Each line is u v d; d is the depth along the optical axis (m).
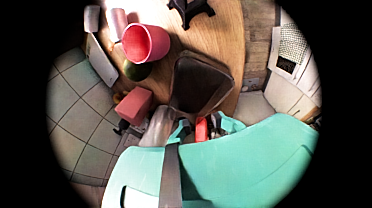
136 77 0.124
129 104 0.171
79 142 0.087
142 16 0.067
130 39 0.068
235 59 0.111
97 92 0.194
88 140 0.127
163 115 0.249
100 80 0.204
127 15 0.057
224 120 0.072
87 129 0.134
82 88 0.124
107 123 0.231
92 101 0.171
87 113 0.145
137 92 0.207
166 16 0.071
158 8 0.057
